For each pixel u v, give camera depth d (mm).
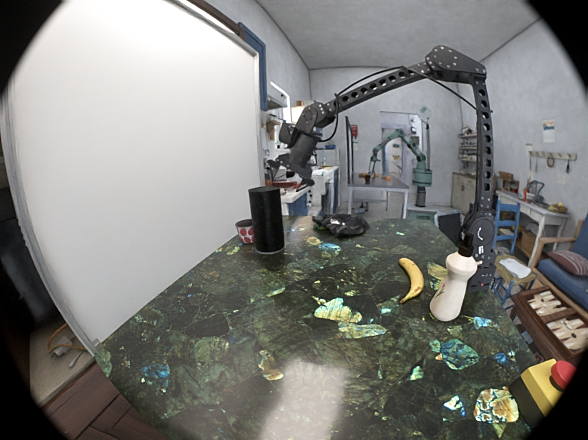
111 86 207
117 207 297
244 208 845
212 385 200
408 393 162
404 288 397
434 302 295
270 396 193
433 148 3585
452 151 3430
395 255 548
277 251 624
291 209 1106
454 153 3425
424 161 2549
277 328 327
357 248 617
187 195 516
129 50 203
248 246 678
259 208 573
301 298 409
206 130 564
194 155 528
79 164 189
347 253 591
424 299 347
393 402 156
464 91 2561
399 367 212
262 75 1191
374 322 318
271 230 596
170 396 159
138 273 349
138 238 356
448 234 1704
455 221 1749
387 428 118
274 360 258
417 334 265
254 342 294
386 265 502
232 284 464
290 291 434
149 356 221
